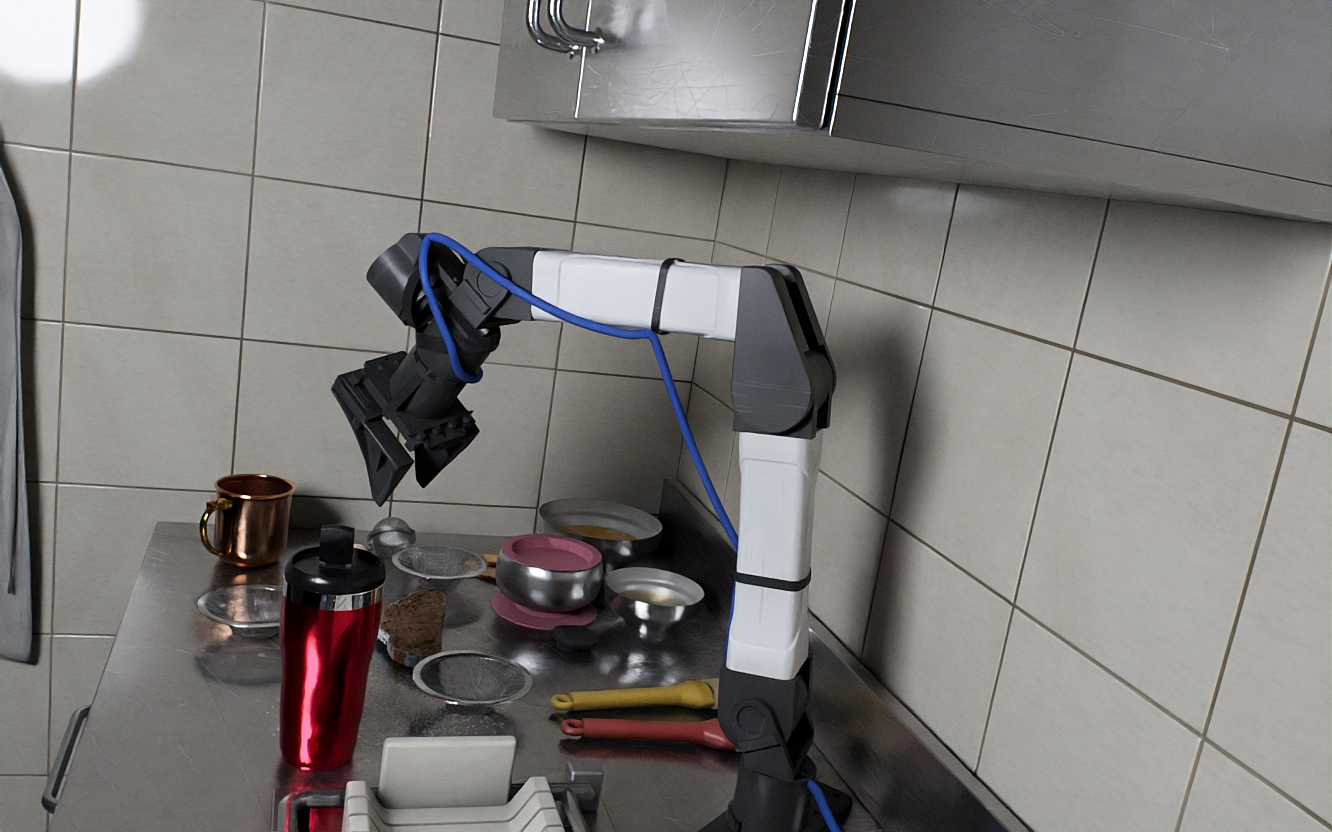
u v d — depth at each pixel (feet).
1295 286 2.182
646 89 2.403
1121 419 2.608
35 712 4.881
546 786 2.856
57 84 4.322
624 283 2.961
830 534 3.904
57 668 4.862
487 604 4.391
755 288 2.765
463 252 3.036
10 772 4.913
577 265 2.991
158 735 3.173
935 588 3.270
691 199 5.127
